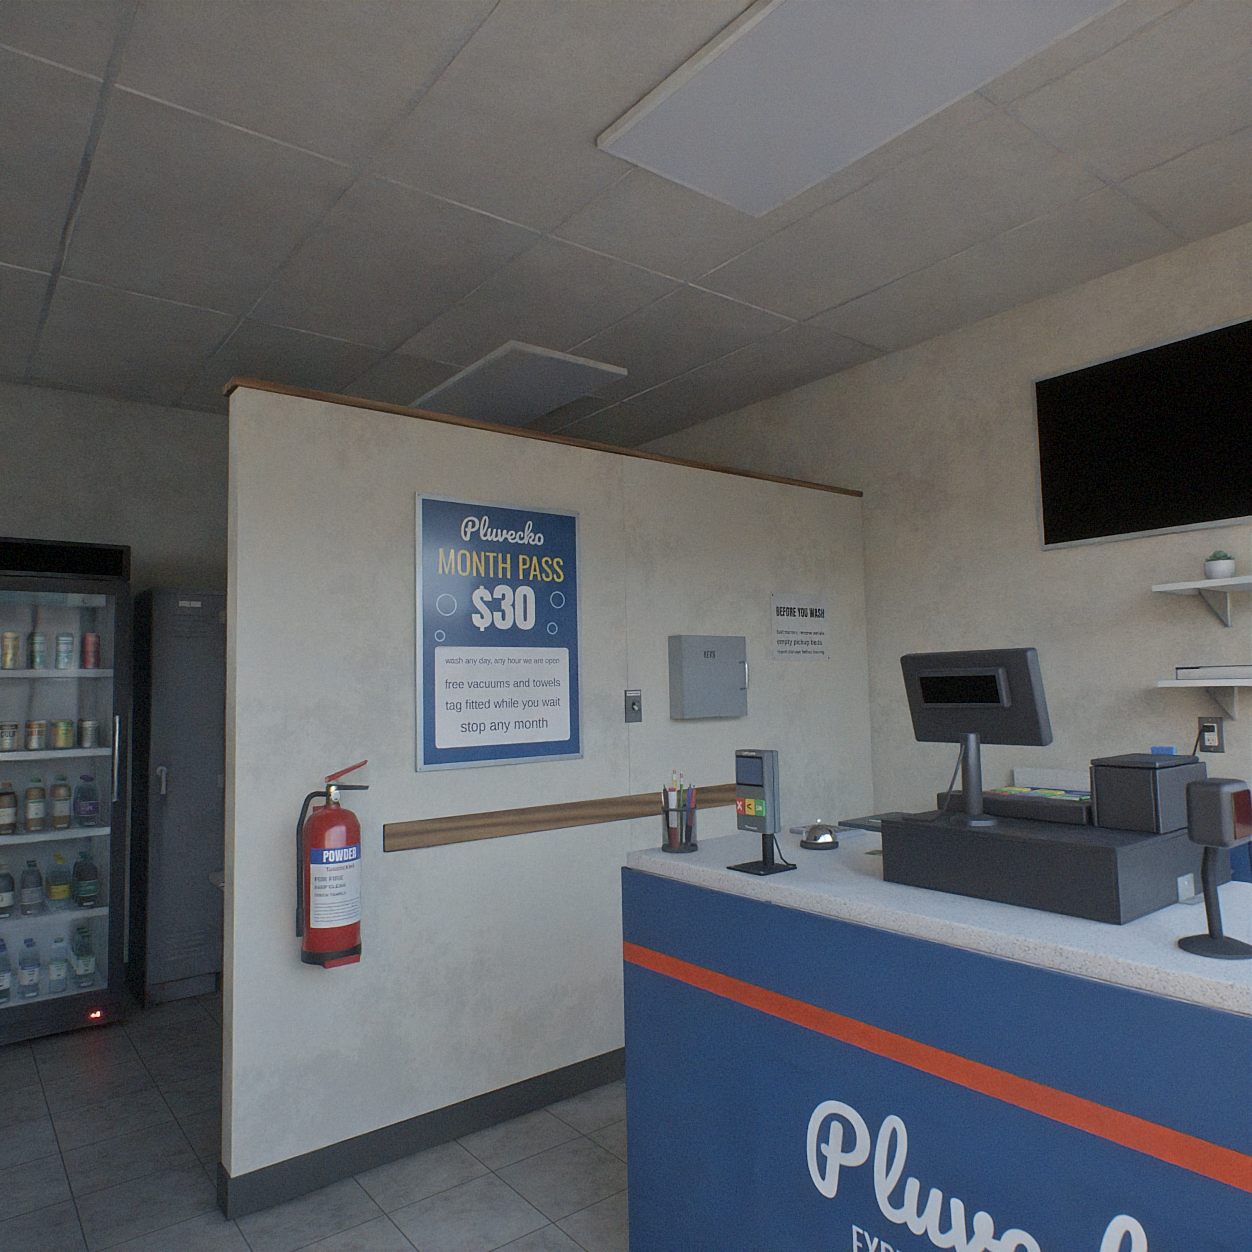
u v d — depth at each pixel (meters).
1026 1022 1.243
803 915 1.565
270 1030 2.340
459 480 2.794
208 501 4.488
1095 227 2.862
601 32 1.962
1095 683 3.203
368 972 2.509
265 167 2.435
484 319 3.465
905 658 1.687
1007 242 2.947
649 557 3.249
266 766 2.380
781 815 3.577
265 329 3.512
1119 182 2.613
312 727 2.462
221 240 2.819
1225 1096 1.051
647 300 3.327
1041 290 3.318
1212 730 2.879
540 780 2.899
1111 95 2.213
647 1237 1.876
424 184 2.534
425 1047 2.596
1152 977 1.128
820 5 1.851
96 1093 2.986
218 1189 2.315
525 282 3.158
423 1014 2.600
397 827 2.573
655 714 3.214
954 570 3.661
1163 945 1.211
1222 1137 1.052
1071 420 3.259
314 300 3.264
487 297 3.271
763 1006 1.632
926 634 3.756
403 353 3.804
